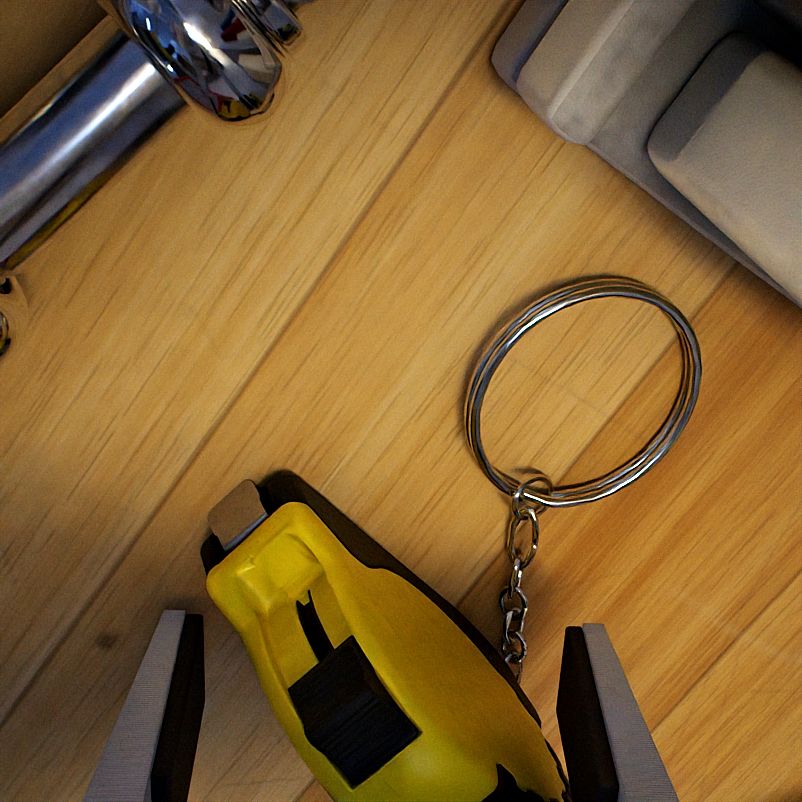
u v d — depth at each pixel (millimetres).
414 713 152
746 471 195
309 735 152
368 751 153
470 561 191
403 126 155
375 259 163
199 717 176
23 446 164
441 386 174
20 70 142
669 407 185
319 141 154
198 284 159
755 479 196
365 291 165
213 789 201
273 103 134
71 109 132
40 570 174
